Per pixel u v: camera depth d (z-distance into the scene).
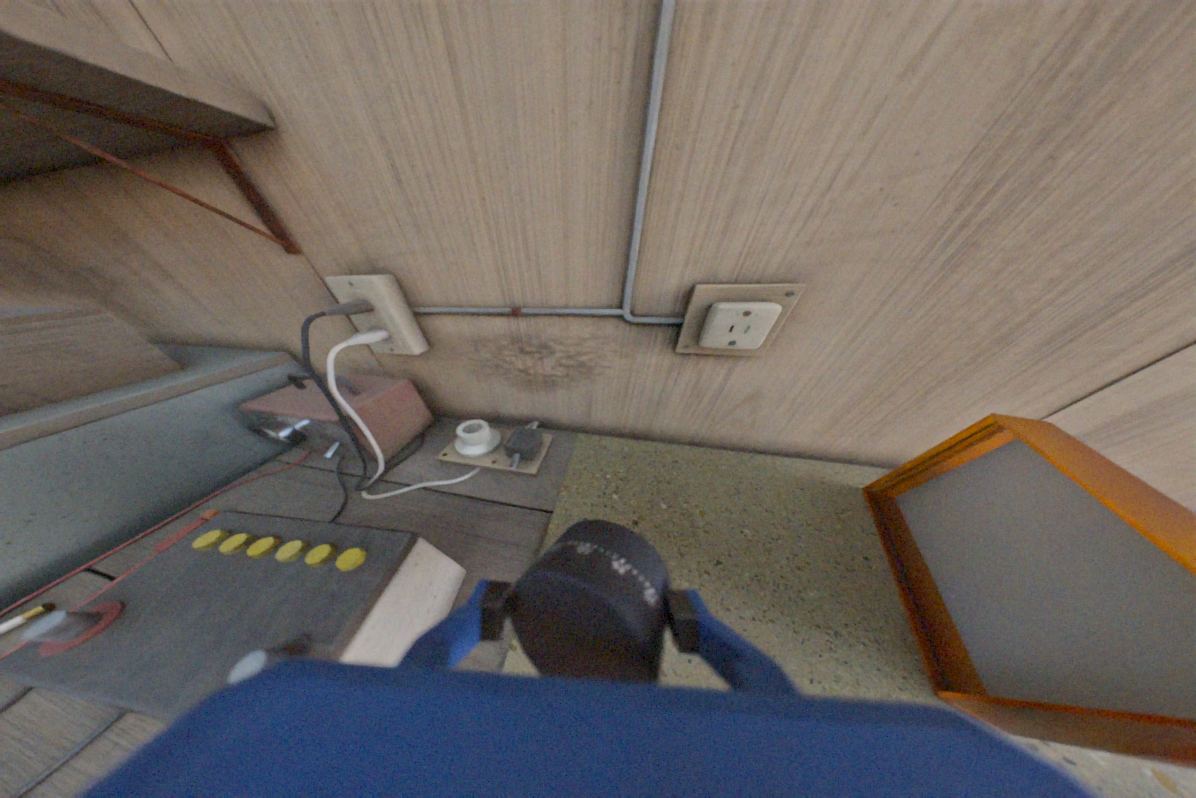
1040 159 0.146
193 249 0.323
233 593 0.131
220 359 0.394
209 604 0.127
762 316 0.206
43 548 0.255
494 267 0.257
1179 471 0.253
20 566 0.246
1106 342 0.197
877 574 0.219
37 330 0.267
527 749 0.054
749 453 0.354
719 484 0.308
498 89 0.171
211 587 0.134
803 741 0.055
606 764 0.052
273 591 0.131
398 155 0.208
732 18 0.135
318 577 0.136
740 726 0.058
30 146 0.226
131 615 0.124
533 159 0.192
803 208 0.180
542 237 0.228
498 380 0.373
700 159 0.174
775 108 0.153
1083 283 0.177
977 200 0.161
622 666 0.087
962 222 0.169
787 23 0.133
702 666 0.173
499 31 0.154
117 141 0.223
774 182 0.174
